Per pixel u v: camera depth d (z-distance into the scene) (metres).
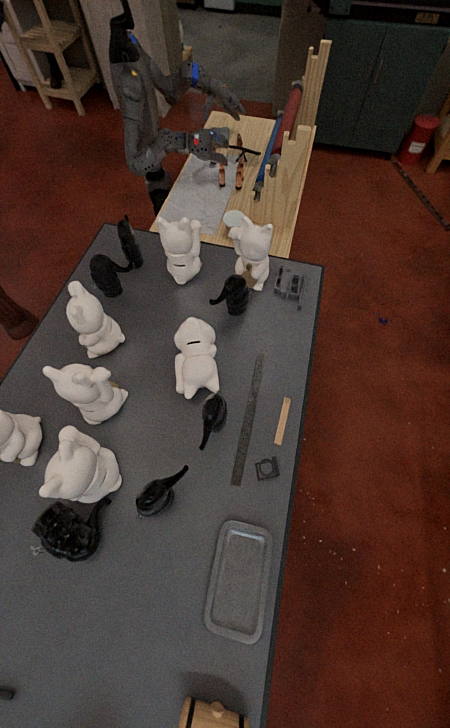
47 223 2.262
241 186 1.066
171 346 0.733
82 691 0.458
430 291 1.978
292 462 0.610
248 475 0.598
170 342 0.739
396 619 1.206
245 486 0.589
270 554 0.521
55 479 0.438
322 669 1.138
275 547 0.542
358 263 2.091
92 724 0.443
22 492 0.581
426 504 1.396
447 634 1.189
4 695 0.449
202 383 0.630
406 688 1.120
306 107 1.103
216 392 0.630
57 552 0.497
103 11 2.428
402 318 1.879
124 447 0.622
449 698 1.110
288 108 0.959
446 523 1.361
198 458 0.613
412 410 1.604
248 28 3.932
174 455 0.615
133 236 0.780
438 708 1.098
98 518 0.561
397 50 2.074
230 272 0.844
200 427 0.642
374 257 2.118
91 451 0.499
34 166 2.580
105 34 2.544
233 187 1.082
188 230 0.701
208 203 1.040
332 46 2.131
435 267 2.075
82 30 2.781
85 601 0.505
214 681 0.462
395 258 2.114
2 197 2.389
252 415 0.654
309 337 0.747
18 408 0.659
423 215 2.320
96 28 2.532
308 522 1.358
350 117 2.433
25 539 0.546
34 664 0.471
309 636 1.179
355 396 1.639
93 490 0.519
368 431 1.551
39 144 2.728
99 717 0.446
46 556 0.534
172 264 0.774
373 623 1.199
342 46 2.120
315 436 1.538
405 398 1.635
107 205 2.364
